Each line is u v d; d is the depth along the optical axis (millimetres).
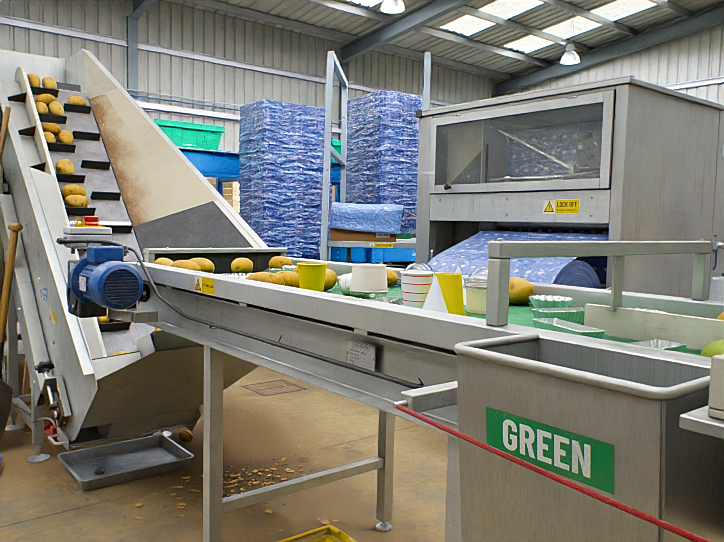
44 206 2813
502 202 3334
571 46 14935
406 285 1471
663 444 590
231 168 5442
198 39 14204
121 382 2284
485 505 768
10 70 4025
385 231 4424
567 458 669
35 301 2838
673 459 601
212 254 2496
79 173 3276
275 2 14032
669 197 3087
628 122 2805
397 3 11445
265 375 4328
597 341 850
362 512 2314
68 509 2285
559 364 850
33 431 2716
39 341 2720
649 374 755
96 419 2406
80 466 2672
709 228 3376
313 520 2241
